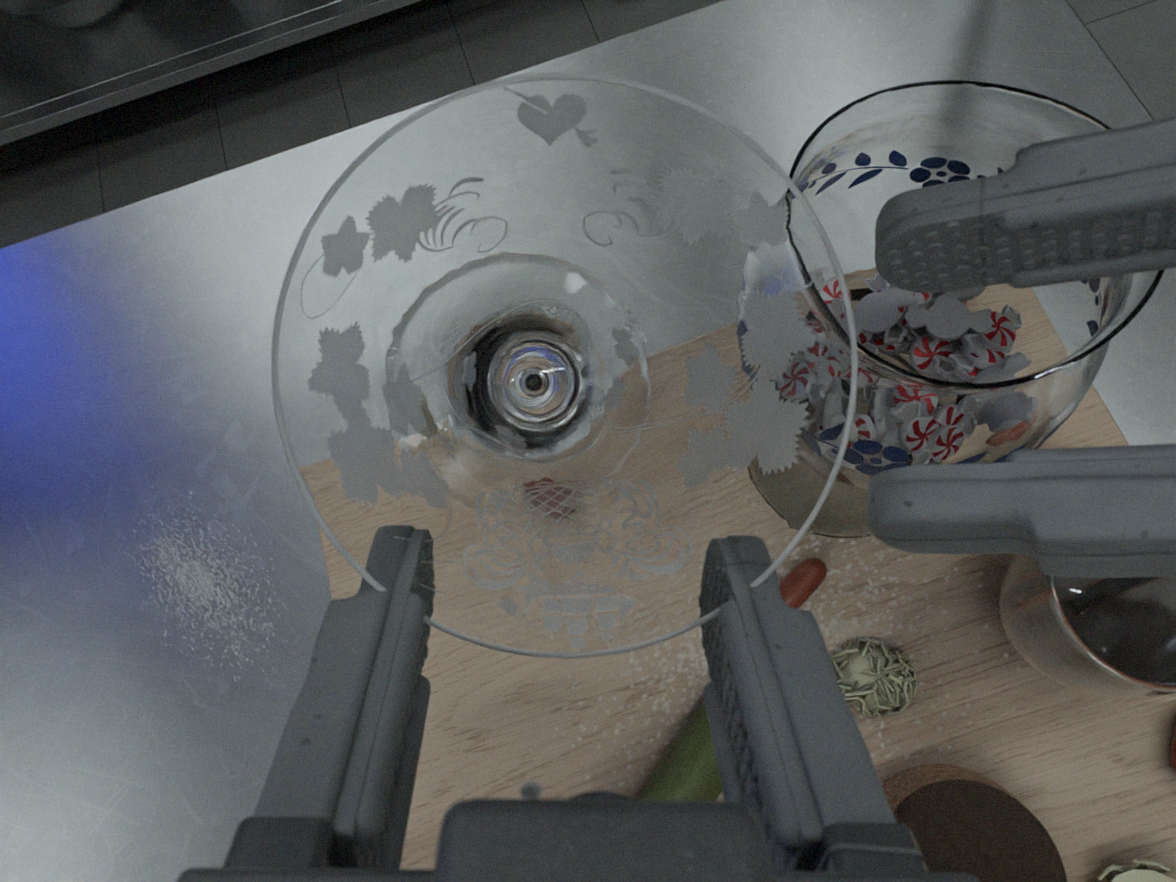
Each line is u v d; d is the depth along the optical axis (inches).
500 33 72.09
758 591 5.97
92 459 22.83
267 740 19.58
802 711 4.98
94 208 71.23
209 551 21.43
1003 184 6.15
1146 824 16.13
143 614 21.07
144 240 25.23
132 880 18.89
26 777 20.02
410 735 5.76
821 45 24.45
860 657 17.44
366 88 71.91
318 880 3.55
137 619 21.05
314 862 3.96
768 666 5.34
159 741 19.90
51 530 22.24
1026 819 15.38
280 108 72.40
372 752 4.61
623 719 18.04
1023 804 15.54
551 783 17.79
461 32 72.72
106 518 22.15
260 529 21.46
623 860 2.82
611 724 18.04
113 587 21.43
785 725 4.92
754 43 24.80
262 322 23.65
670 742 17.76
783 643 5.48
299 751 4.54
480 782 17.98
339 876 3.57
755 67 24.49
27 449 23.21
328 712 4.78
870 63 24.00
